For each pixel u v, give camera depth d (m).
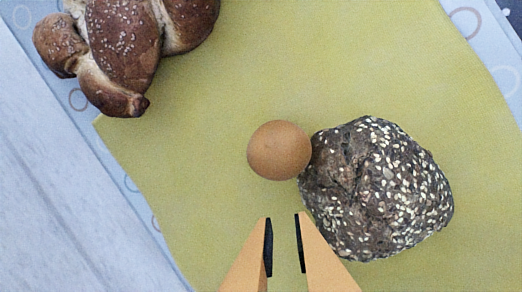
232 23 0.295
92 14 0.251
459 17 0.251
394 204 0.245
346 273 0.103
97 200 0.387
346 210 0.259
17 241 0.296
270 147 0.254
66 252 0.326
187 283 0.363
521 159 0.257
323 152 0.269
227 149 0.320
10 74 0.384
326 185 0.269
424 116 0.269
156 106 0.331
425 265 0.292
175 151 0.336
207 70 0.310
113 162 0.359
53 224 0.330
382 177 0.246
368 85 0.276
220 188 0.330
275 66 0.293
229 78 0.306
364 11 0.266
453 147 0.268
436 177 0.250
